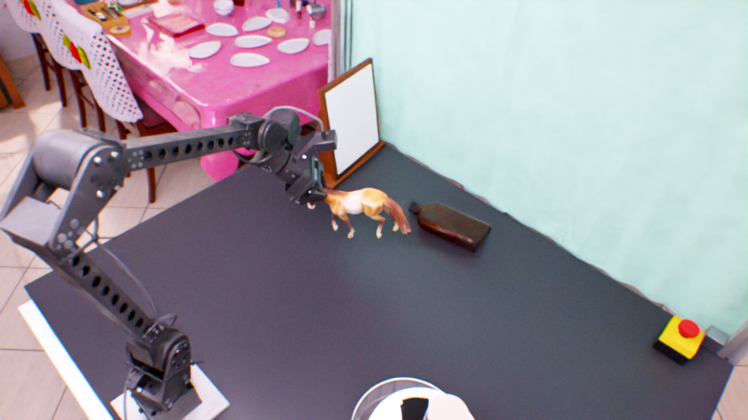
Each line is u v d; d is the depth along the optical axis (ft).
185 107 6.384
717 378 3.336
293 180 3.330
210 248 3.978
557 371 3.331
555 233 4.168
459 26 3.796
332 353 3.358
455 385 3.230
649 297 3.805
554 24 3.271
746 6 2.516
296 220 4.245
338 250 4.023
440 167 4.733
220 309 3.569
